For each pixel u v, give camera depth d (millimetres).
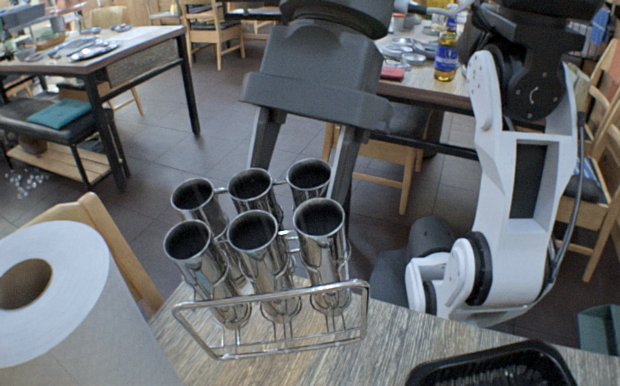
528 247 569
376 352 400
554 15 460
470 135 2345
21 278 210
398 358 392
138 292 521
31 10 2138
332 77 254
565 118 539
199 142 2323
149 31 1963
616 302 1196
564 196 1183
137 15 4520
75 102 1787
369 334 421
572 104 520
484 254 592
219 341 415
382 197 1819
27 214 1746
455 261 647
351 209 1750
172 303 460
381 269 1220
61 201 1839
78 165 1656
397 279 1182
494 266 579
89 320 180
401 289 1147
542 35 465
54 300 184
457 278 631
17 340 159
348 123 249
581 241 1498
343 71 251
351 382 371
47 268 214
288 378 377
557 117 563
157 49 1861
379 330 425
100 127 1662
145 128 2531
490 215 603
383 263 1242
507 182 539
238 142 2305
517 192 594
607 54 1556
